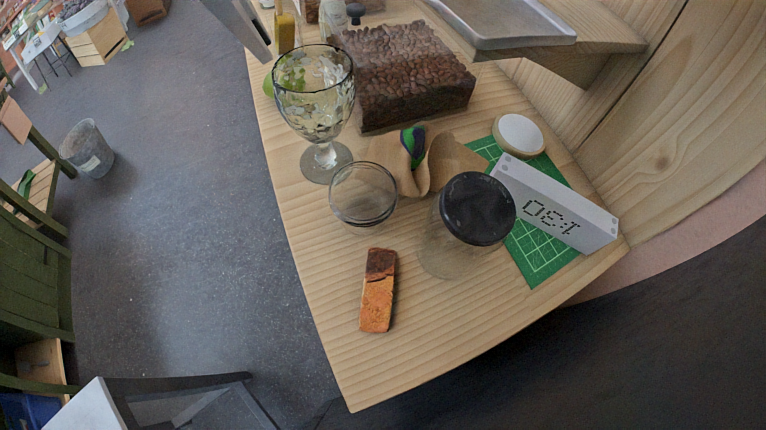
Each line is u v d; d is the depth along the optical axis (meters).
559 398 0.215
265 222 1.237
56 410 0.560
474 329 0.341
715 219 0.251
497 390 0.333
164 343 0.961
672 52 0.235
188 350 0.965
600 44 0.233
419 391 0.539
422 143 0.404
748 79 0.141
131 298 1.020
